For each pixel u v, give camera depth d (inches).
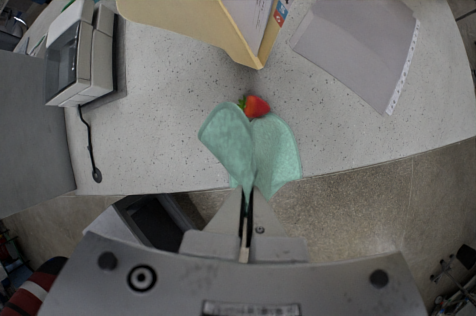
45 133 11.28
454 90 8.61
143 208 32.42
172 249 32.79
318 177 39.85
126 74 12.31
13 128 7.70
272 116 11.28
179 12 5.60
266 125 10.08
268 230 2.68
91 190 14.19
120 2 3.30
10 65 6.57
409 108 9.86
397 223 38.06
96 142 13.42
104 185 13.82
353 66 10.17
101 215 22.88
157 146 12.61
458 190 32.95
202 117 11.94
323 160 11.27
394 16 8.92
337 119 10.84
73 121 13.64
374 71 9.96
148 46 11.83
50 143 11.83
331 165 11.23
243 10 8.29
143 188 13.21
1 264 45.79
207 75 11.57
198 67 11.58
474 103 8.02
